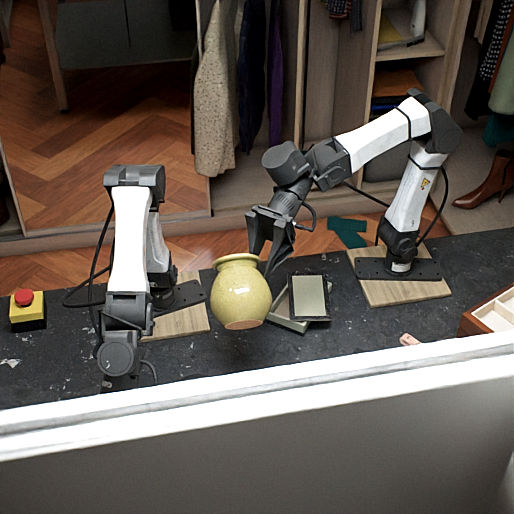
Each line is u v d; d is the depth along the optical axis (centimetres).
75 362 150.3
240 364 149.7
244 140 271.9
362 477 64.1
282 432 57.1
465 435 62.9
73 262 287.2
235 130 292.9
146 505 60.2
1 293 274.2
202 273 170.6
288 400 56.4
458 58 267.1
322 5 294.5
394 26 287.0
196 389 57.3
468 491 69.7
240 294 129.7
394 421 59.2
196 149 266.4
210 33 241.7
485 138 270.9
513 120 267.0
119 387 118.2
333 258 174.4
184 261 287.4
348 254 173.7
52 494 56.5
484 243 178.3
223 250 292.3
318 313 154.9
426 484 67.2
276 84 258.3
